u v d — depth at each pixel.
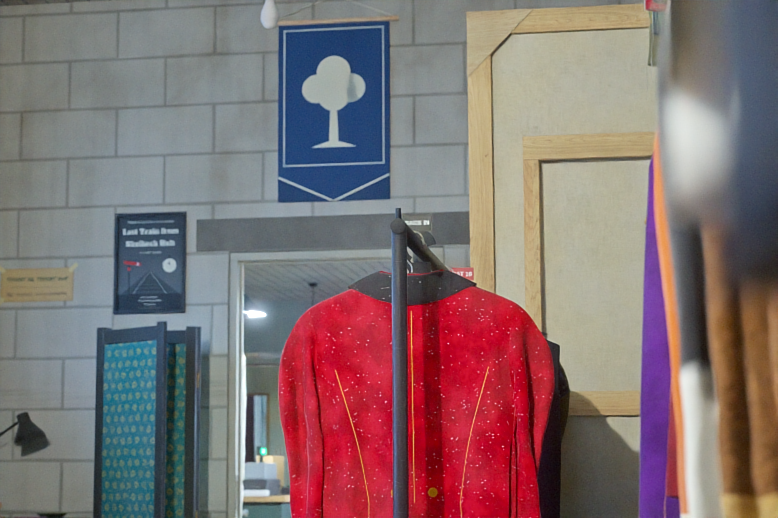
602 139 4.760
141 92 7.318
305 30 7.223
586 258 4.770
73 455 7.138
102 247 7.247
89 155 7.315
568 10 4.842
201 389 7.088
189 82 7.289
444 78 7.109
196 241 7.179
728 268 0.207
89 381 7.172
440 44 7.135
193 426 6.794
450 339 3.433
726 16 0.248
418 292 3.443
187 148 7.249
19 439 6.938
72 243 7.271
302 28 7.226
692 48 0.441
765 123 0.198
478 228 4.809
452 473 3.406
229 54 7.279
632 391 4.686
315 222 7.107
